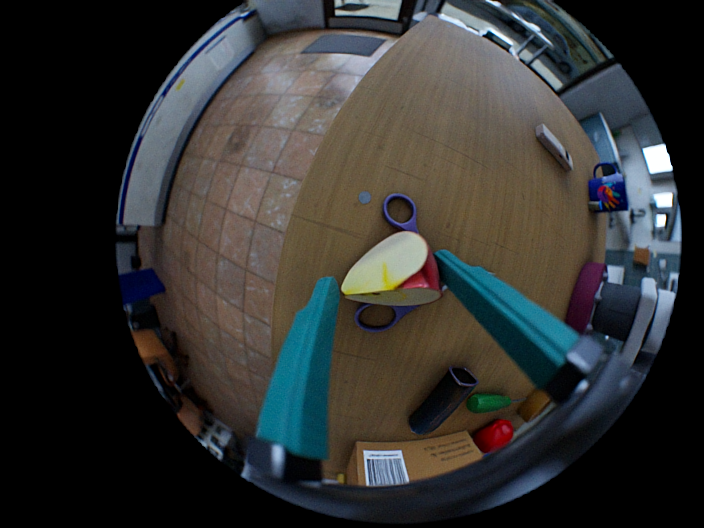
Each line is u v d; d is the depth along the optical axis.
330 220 0.119
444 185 0.134
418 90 0.128
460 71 0.137
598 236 0.213
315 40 0.778
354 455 0.102
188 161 0.606
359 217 0.123
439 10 0.511
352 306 0.123
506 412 0.174
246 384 0.754
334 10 0.501
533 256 0.155
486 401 0.130
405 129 0.127
